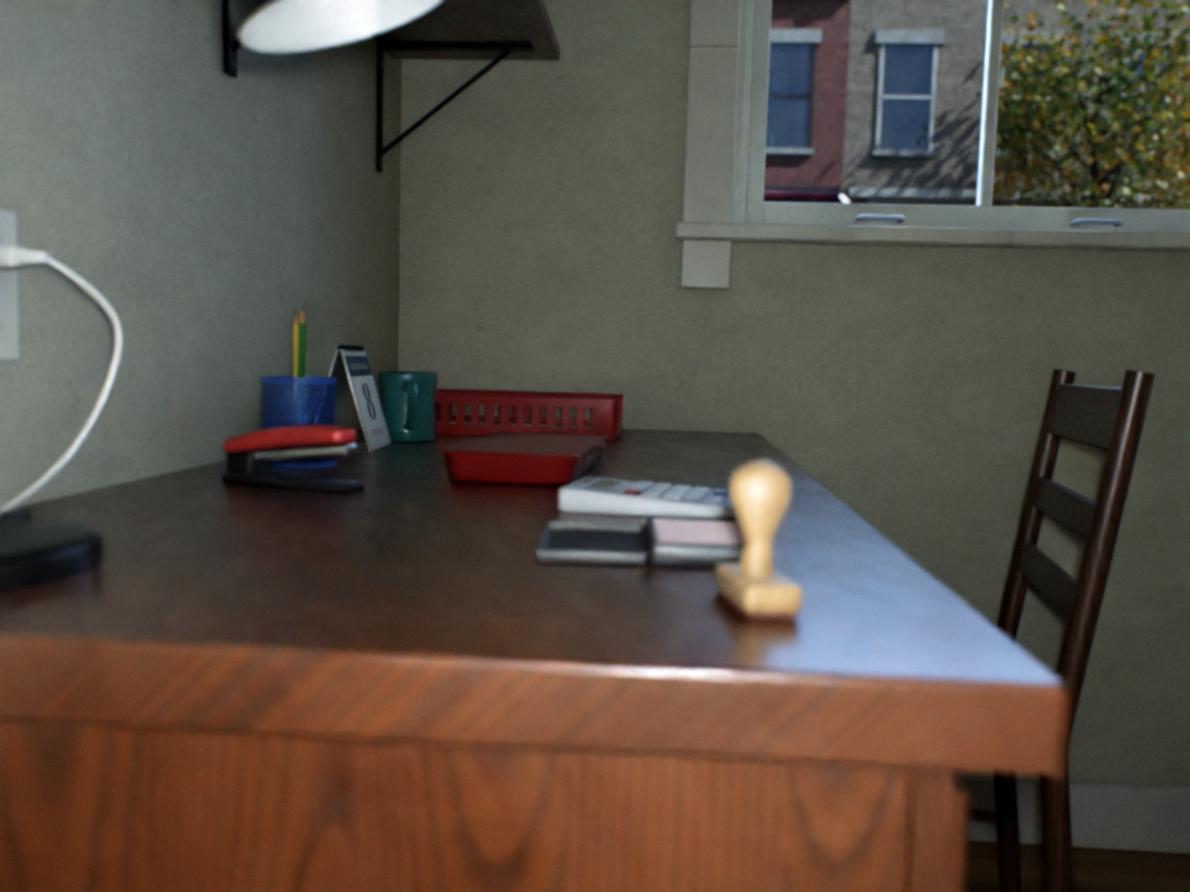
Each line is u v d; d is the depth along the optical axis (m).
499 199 1.889
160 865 0.465
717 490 0.893
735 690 0.425
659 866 0.449
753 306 1.873
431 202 1.898
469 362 1.918
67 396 0.871
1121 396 1.161
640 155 1.865
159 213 1.015
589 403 1.601
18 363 0.804
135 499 0.848
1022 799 1.894
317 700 0.438
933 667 0.436
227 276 1.175
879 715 0.422
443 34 1.663
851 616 0.521
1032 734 0.418
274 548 0.656
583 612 0.514
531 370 1.911
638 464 1.251
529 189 1.883
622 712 0.429
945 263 1.843
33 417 0.825
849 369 1.871
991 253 1.836
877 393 1.871
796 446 1.889
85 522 0.732
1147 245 1.769
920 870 0.441
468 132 1.882
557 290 1.895
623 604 0.533
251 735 0.457
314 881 0.461
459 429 1.620
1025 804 1.895
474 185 1.890
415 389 1.429
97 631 0.454
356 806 0.456
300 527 0.737
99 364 0.918
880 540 0.753
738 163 1.852
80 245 0.882
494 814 0.452
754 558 0.528
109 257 0.928
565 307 1.897
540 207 1.885
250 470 0.965
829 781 0.441
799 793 0.442
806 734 0.424
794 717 0.424
